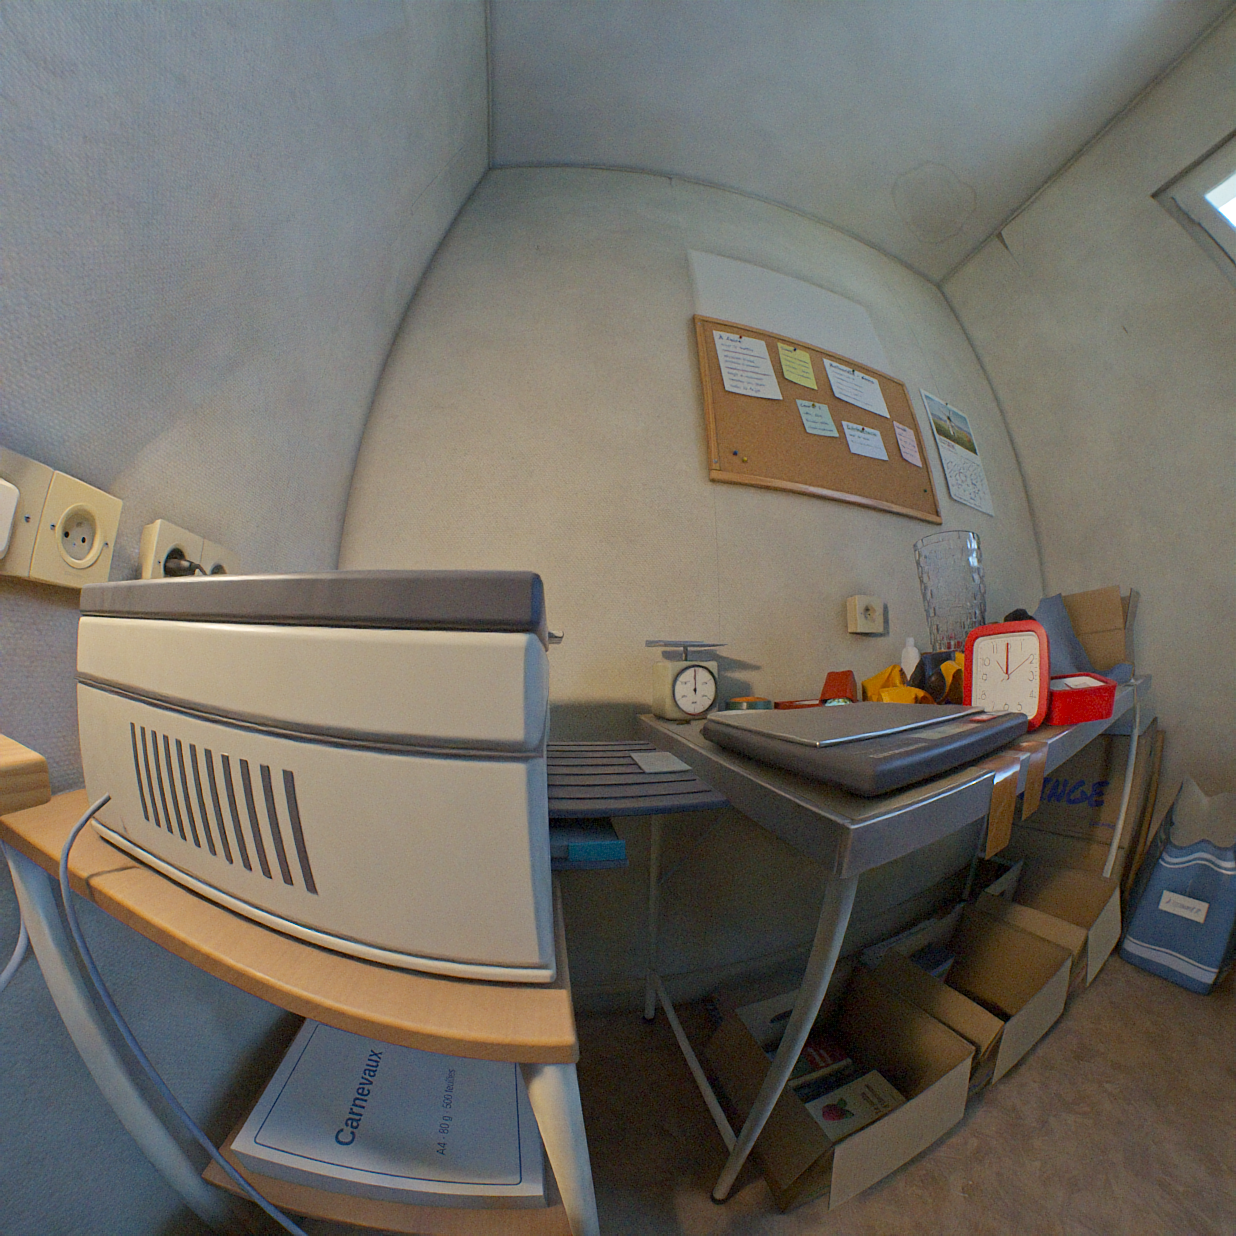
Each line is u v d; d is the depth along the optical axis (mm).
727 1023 437
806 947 788
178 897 77
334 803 110
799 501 902
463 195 825
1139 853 384
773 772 314
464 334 820
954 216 772
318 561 642
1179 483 368
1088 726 250
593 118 707
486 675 124
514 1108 194
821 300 1031
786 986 652
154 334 134
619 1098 393
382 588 121
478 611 125
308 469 560
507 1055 80
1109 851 361
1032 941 321
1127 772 378
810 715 404
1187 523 363
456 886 114
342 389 613
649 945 679
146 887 67
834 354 969
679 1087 420
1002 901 487
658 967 740
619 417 853
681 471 861
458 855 116
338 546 721
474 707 122
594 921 734
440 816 116
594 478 830
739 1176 177
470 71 351
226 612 108
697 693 679
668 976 736
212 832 95
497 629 128
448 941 110
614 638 803
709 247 983
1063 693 257
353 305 537
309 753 110
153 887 71
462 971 109
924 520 964
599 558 814
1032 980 270
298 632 115
